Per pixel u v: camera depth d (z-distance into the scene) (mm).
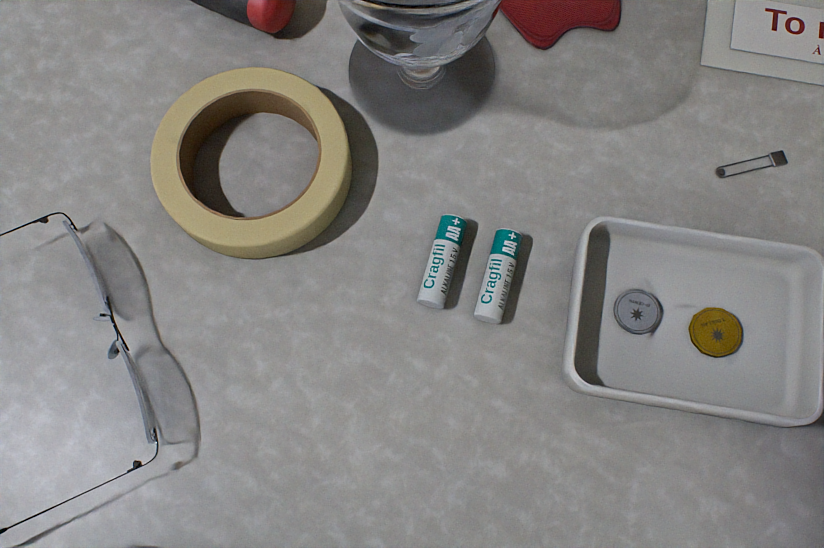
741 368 370
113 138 413
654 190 400
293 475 363
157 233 398
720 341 371
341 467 364
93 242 397
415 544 353
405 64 348
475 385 373
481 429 367
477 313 371
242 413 371
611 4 427
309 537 355
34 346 382
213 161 408
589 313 379
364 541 354
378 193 402
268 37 429
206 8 428
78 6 436
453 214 383
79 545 356
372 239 395
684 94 415
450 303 385
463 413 370
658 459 362
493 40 426
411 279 389
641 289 382
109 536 357
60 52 428
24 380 377
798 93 414
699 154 405
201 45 428
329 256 393
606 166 404
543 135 409
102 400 374
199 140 406
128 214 401
